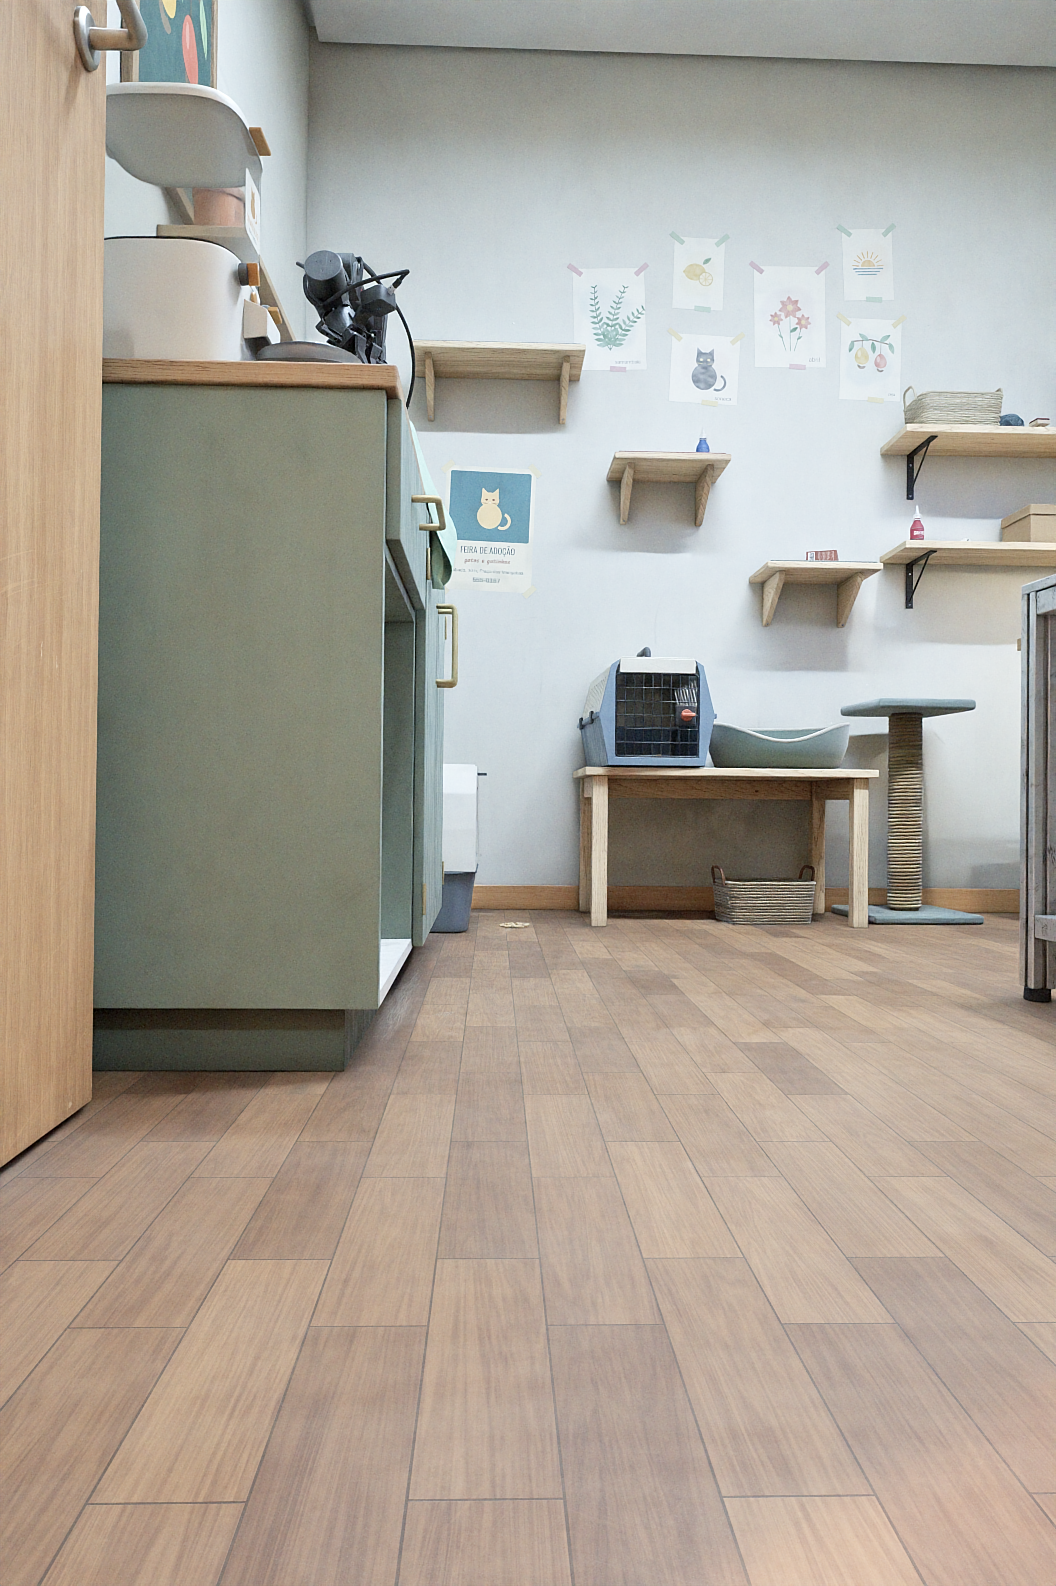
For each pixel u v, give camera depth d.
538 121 3.053
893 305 3.082
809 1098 1.105
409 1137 0.964
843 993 1.725
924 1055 1.302
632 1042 1.356
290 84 2.771
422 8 2.869
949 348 3.086
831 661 3.066
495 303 3.044
